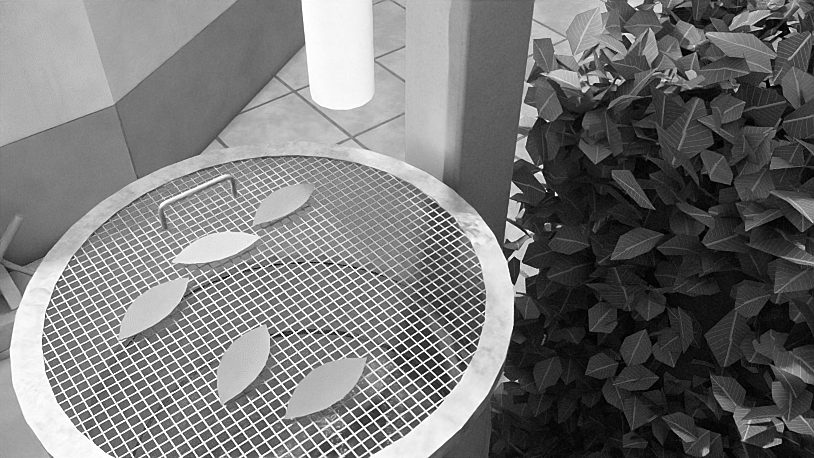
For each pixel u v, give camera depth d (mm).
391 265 1195
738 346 1135
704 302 1190
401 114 3002
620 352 1299
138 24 2305
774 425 1132
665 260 1213
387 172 1051
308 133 2903
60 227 2402
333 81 895
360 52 879
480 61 931
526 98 1067
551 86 1100
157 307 868
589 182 1097
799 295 997
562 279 1242
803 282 910
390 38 3428
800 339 1037
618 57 1293
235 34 2825
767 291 1020
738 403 1134
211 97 2780
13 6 1961
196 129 2740
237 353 816
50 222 2370
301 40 3343
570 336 1319
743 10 1561
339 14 837
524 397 1647
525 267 2397
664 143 987
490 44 925
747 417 1104
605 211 1153
